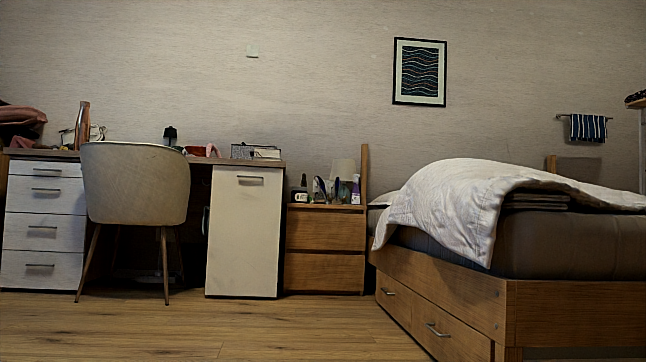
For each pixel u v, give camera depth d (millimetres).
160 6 3101
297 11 3197
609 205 1136
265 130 3116
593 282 1084
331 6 3225
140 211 2197
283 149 3119
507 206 1149
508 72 3330
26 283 2326
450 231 1245
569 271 1103
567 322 1070
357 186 2871
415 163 3208
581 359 1156
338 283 2667
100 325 1805
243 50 3139
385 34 3252
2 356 1386
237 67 3126
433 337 1536
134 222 2210
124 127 3020
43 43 3002
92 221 2463
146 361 1422
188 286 2726
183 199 2372
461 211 1203
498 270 1170
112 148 2128
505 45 3342
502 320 1069
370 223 2885
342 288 2667
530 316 1061
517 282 1064
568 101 3364
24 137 2799
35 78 2982
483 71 3310
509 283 1063
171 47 3089
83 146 2154
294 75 3163
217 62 3114
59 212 2368
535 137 3316
